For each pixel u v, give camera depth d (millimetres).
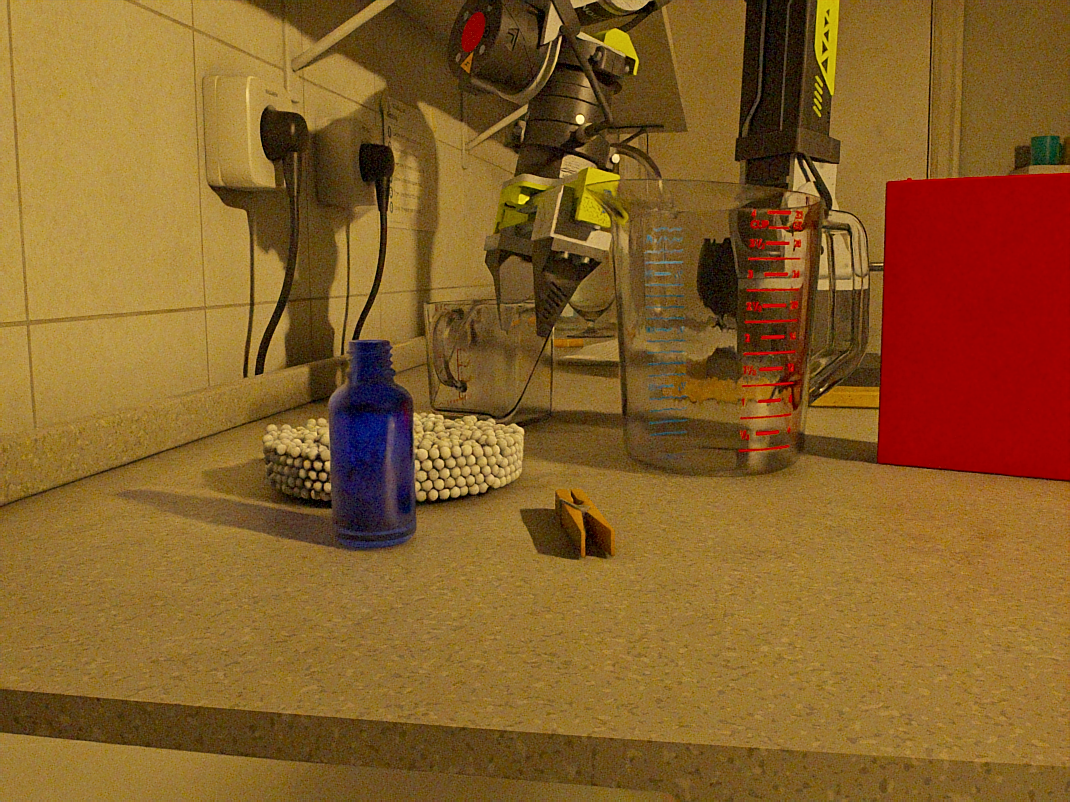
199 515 444
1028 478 503
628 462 557
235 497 479
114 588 342
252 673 269
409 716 242
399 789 208
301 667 273
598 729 234
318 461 448
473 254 1571
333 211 994
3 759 220
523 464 554
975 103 3161
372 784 210
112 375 630
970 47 3143
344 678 265
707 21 3272
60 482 504
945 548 380
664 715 241
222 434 666
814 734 230
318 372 835
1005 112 3149
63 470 506
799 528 412
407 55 1222
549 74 655
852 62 3208
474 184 1571
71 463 512
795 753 223
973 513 433
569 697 252
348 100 1029
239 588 341
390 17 1156
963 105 3169
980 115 3163
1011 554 371
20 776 213
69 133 583
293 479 459
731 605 319
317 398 835
